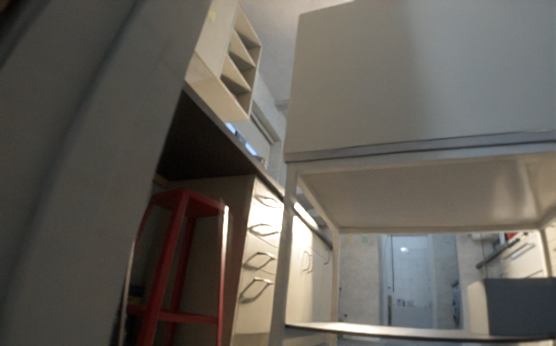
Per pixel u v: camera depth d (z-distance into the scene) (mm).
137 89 197
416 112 937
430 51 1018
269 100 3140
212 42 1604
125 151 199
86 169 159
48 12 147
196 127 1098
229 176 1483
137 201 207
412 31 1088
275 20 2355
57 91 155
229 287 1223
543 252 1305
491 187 1063
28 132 139
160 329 1257
